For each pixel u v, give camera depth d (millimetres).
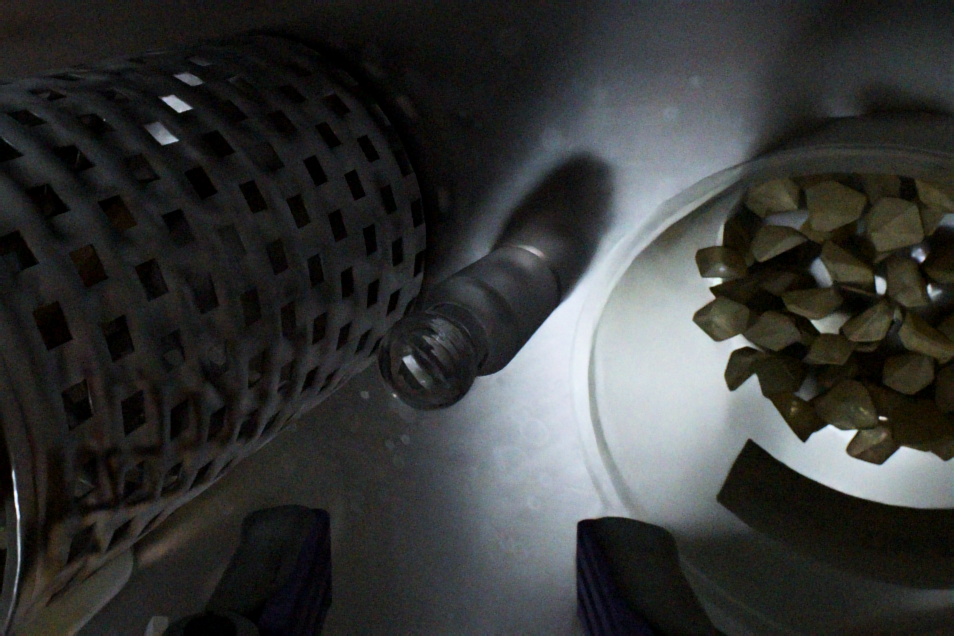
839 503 237
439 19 301
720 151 264
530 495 322
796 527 228
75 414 328
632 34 270
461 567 345
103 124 394
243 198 249
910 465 256
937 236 240
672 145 271
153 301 217
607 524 145
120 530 269
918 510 232
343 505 369
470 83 300
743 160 261
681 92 266
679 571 134
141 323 213
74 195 215
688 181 271
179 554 429
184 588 432
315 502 377
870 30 238
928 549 218
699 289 258
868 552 219
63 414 194
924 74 234
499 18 290
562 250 296
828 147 171
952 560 213
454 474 337
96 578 424
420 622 361
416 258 323
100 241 212
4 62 419
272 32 337
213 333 231
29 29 405
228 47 307
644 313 227
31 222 203
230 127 262
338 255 274
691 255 247
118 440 207
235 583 133
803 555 221
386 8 311
